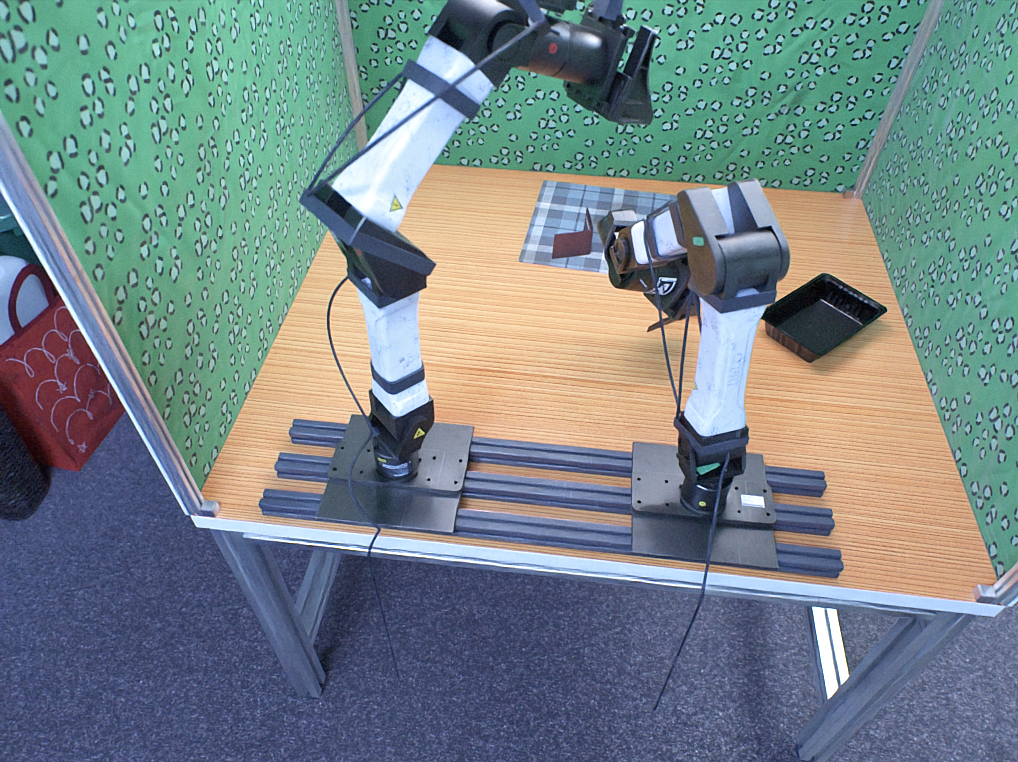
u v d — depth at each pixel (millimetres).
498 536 1052
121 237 863
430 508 1054
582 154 1679
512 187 1681
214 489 1117
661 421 1216
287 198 1333
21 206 698
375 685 1662
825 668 1470
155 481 2031
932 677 1689
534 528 1040
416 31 1523
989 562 1047
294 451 1167
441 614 1777
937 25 1375
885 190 1532
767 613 1788
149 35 881
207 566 1858
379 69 1590
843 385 1274
